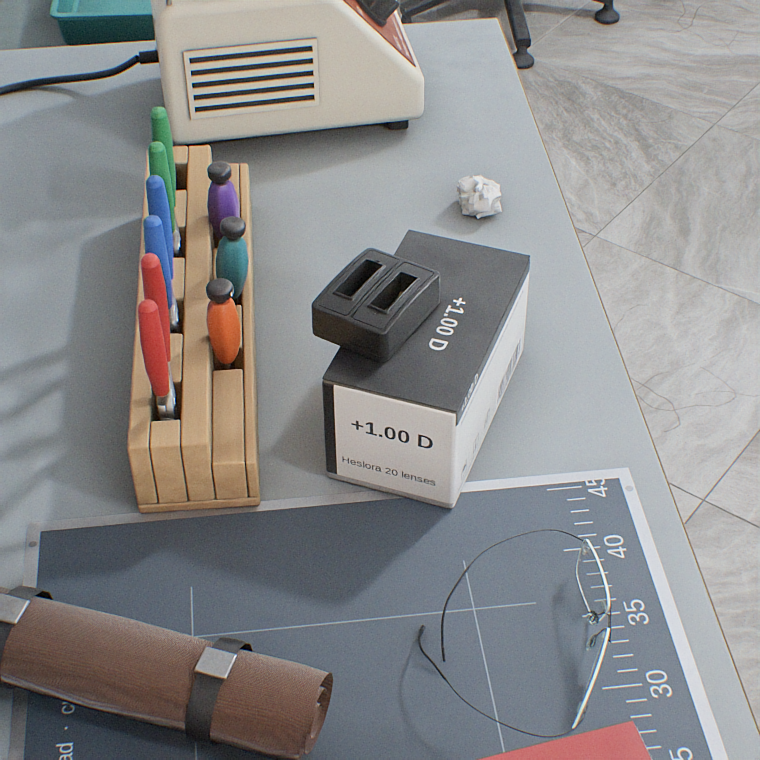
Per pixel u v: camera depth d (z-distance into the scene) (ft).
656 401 7.335
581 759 2.160
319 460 3.013
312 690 2.412
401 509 2.908
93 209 3.681
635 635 2.671
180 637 2.508
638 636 2.669
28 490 2.956
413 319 2.860
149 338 2.639
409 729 2.524
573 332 3.310
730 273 8.105
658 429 7.184
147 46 4.291
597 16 10.218
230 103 3.746
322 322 2.841
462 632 2.679
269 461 3.012
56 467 3.004
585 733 2.193
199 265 3.197
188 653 2.469
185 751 2.495
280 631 2.684
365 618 2.705
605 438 3.055
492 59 4.219
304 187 3.746
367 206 3.681
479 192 3.582
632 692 2.578
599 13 10.215
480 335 2.883
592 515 2.892
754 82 9.617
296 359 3.249
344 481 2.963
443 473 2.838
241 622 2.700
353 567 2.797
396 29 3.910
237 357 3.099
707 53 9.902
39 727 2.533
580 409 3.121
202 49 3.626
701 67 9.765
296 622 2.699
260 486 2.959
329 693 2.520
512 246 3.552
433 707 2.558
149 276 2.730
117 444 3.053
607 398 3.146
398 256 3.074
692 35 10.086
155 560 2.814
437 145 3.886
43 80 4.105
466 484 2.958
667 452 7.065
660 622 2.693
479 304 2.955
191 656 2.464
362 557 2.816
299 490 2.950
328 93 3.784
